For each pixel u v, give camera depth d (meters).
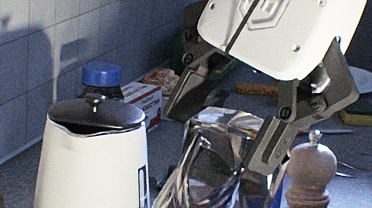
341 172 1.695
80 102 1.203
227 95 1.965
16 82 1.620
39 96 1.712
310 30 0.657
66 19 1.766
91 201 1.149
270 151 0.674
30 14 1.628
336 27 0.666
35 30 1.655
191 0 2.454
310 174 1.155
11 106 1.617
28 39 1.636
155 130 1.841
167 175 1.591
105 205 1.154
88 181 1.144
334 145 1.837
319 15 0.657
